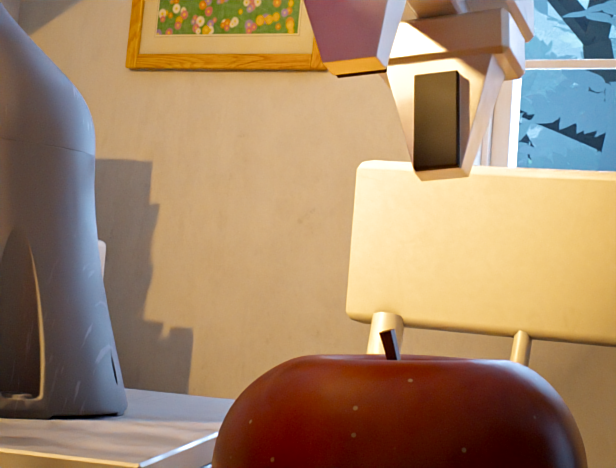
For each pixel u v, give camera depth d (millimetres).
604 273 812
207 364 2904
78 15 3232
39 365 911
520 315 830
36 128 948
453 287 848
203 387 2900
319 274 2803
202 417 1004
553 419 289
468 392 284
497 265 840
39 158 946
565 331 817
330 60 316
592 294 813
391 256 863
